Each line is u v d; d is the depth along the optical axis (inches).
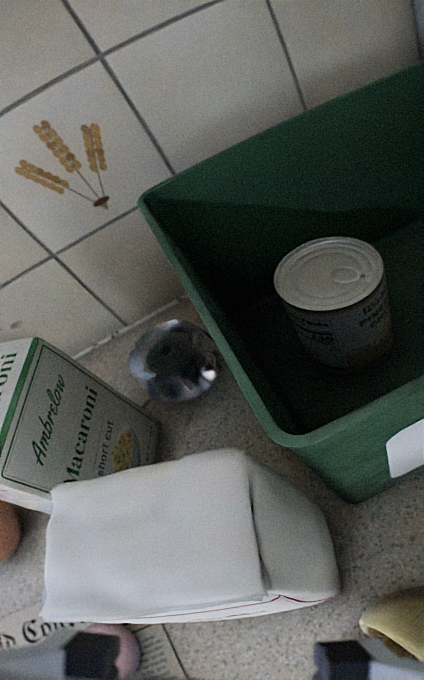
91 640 3.31
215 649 11.86
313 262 13.83
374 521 12.60
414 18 14.64
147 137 15.11
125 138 14.86
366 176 16.09
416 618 8.60
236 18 12.87
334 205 16.70
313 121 13.71
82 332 20.96
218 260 16.97
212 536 6.76
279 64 14.59
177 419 17.59
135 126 14.65
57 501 8.37
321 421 15.10
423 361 14.95
